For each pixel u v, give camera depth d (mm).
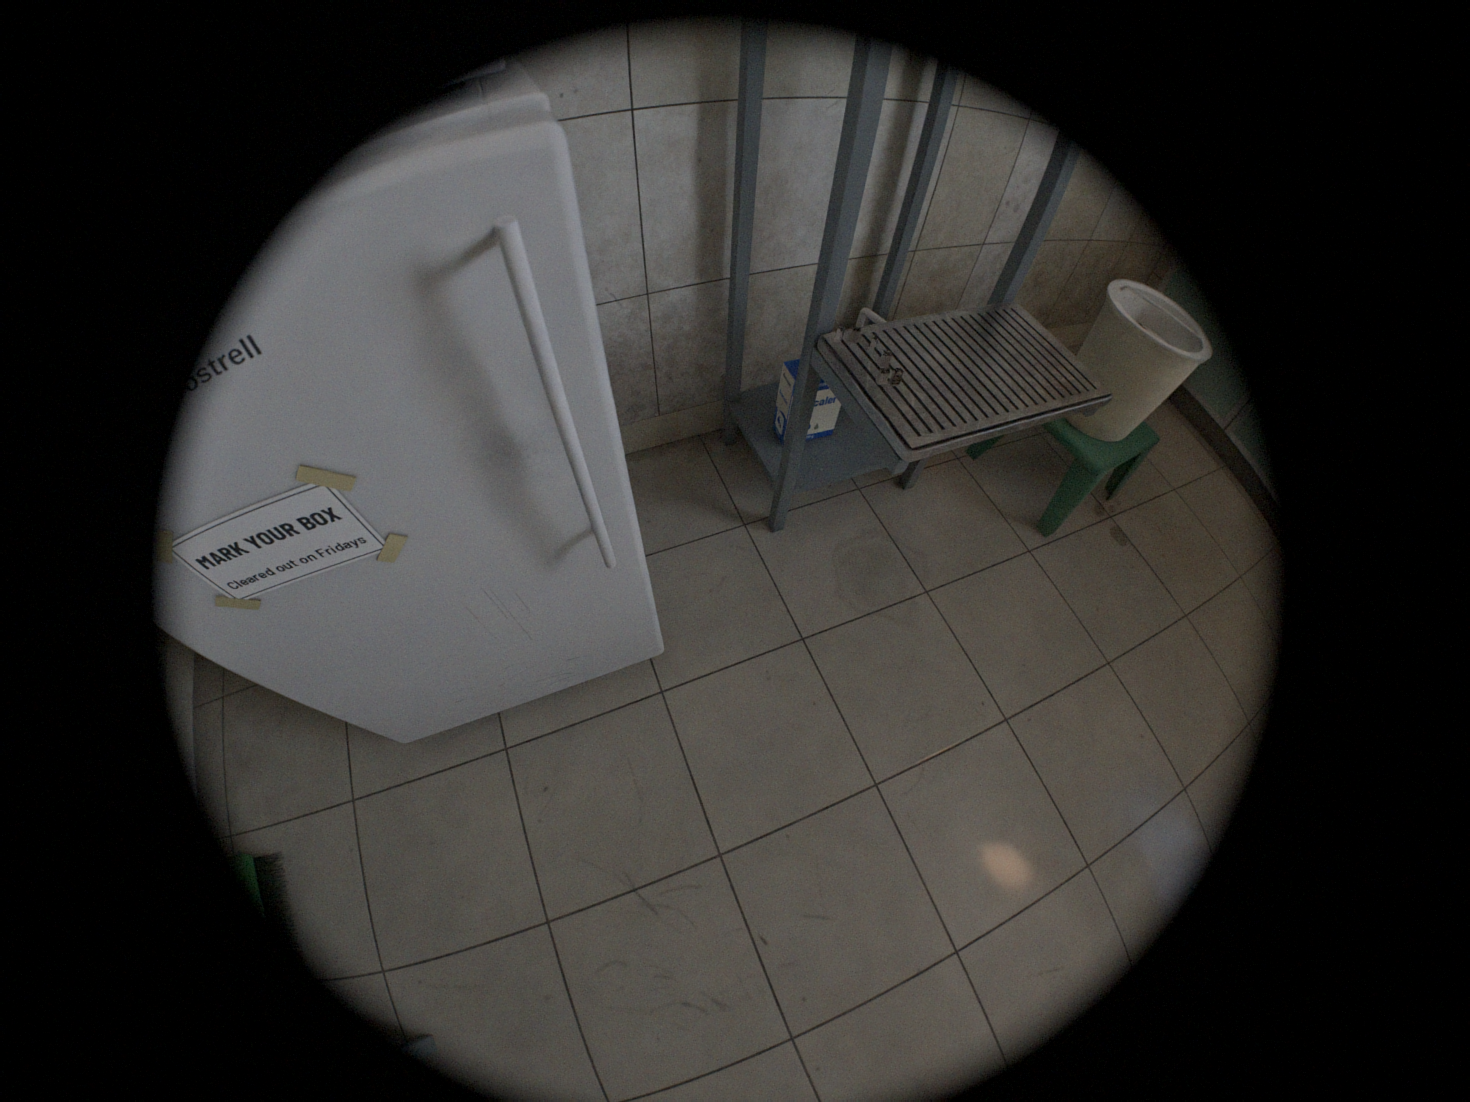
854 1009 688
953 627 1007
